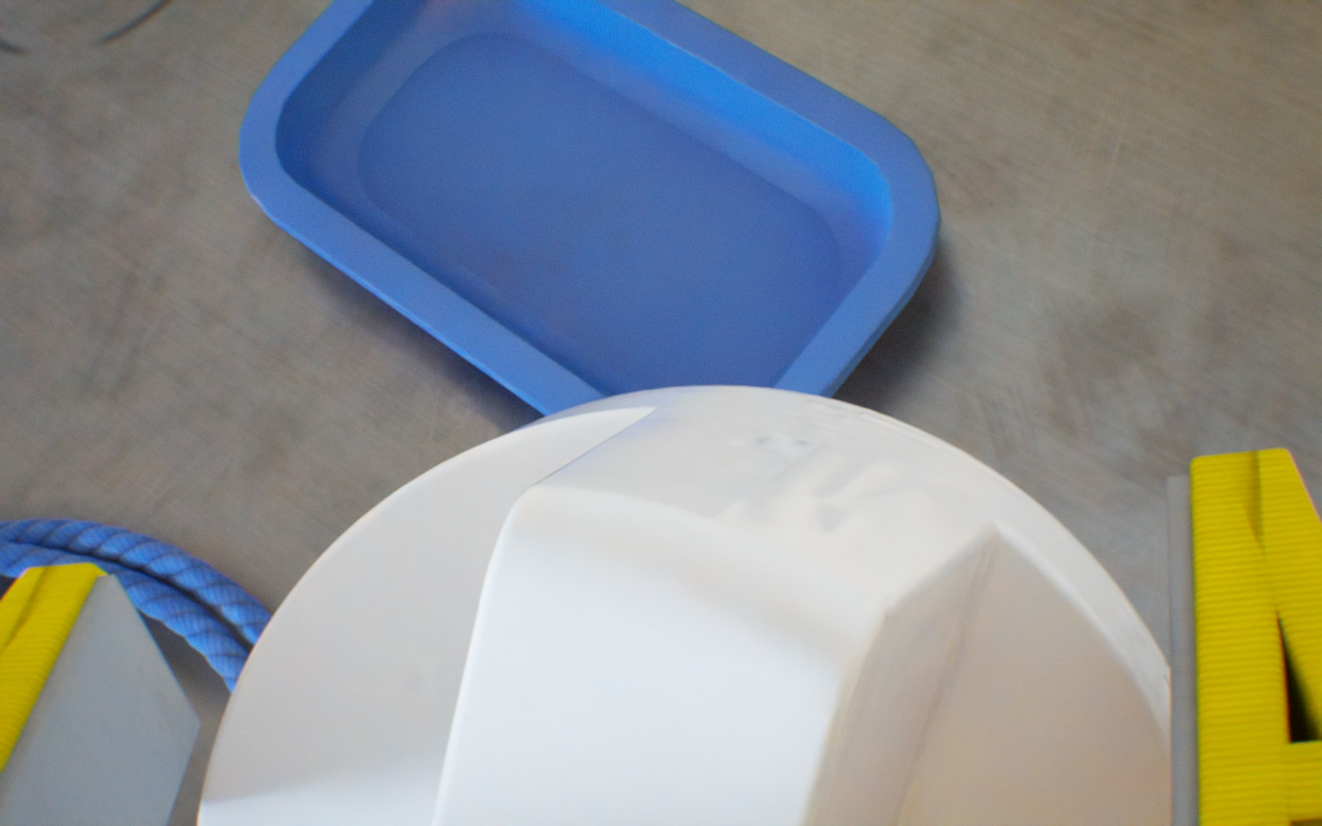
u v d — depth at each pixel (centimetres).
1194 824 7.3
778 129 43.7
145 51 50.5
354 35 47.0
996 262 42.3
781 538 7.4
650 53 45.2
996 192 43.0
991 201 42.9
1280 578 8.0
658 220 44.4
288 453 44.5
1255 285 40.6
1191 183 41.9
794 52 45.7
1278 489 8.4
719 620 7.1
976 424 40.9
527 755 7.4
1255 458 8.6
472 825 7.6
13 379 47.2
